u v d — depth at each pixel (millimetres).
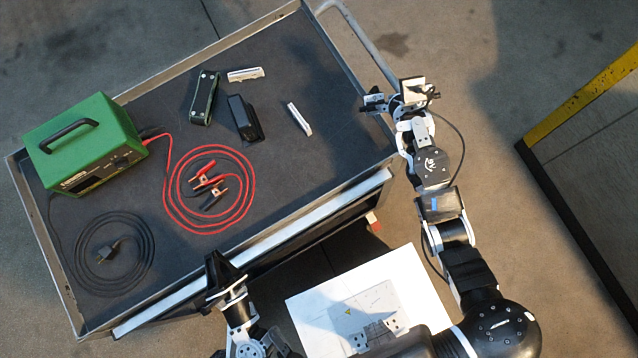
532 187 1824
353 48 2029
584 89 1311
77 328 937
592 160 1438
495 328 569
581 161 1494
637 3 2001
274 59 1097
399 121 840
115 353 1758
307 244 1684
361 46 2029
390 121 1931
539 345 550
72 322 933
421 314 1280
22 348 1784
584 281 1722
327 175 1016
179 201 1022
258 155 1038
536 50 1973
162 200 1025
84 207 1031
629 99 1177
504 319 575
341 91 1066
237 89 1083
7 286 1850
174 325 1772
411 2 2070
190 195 1024
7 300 1836
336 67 1082
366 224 1827
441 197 750
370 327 1188
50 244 1012
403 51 2010
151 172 1043
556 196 1740
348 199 1013
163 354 1747
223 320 1765
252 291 1787
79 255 1004
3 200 1946
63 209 1033
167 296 983
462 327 592
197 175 1016
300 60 1093
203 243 994
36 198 1044
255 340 747
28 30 2155
